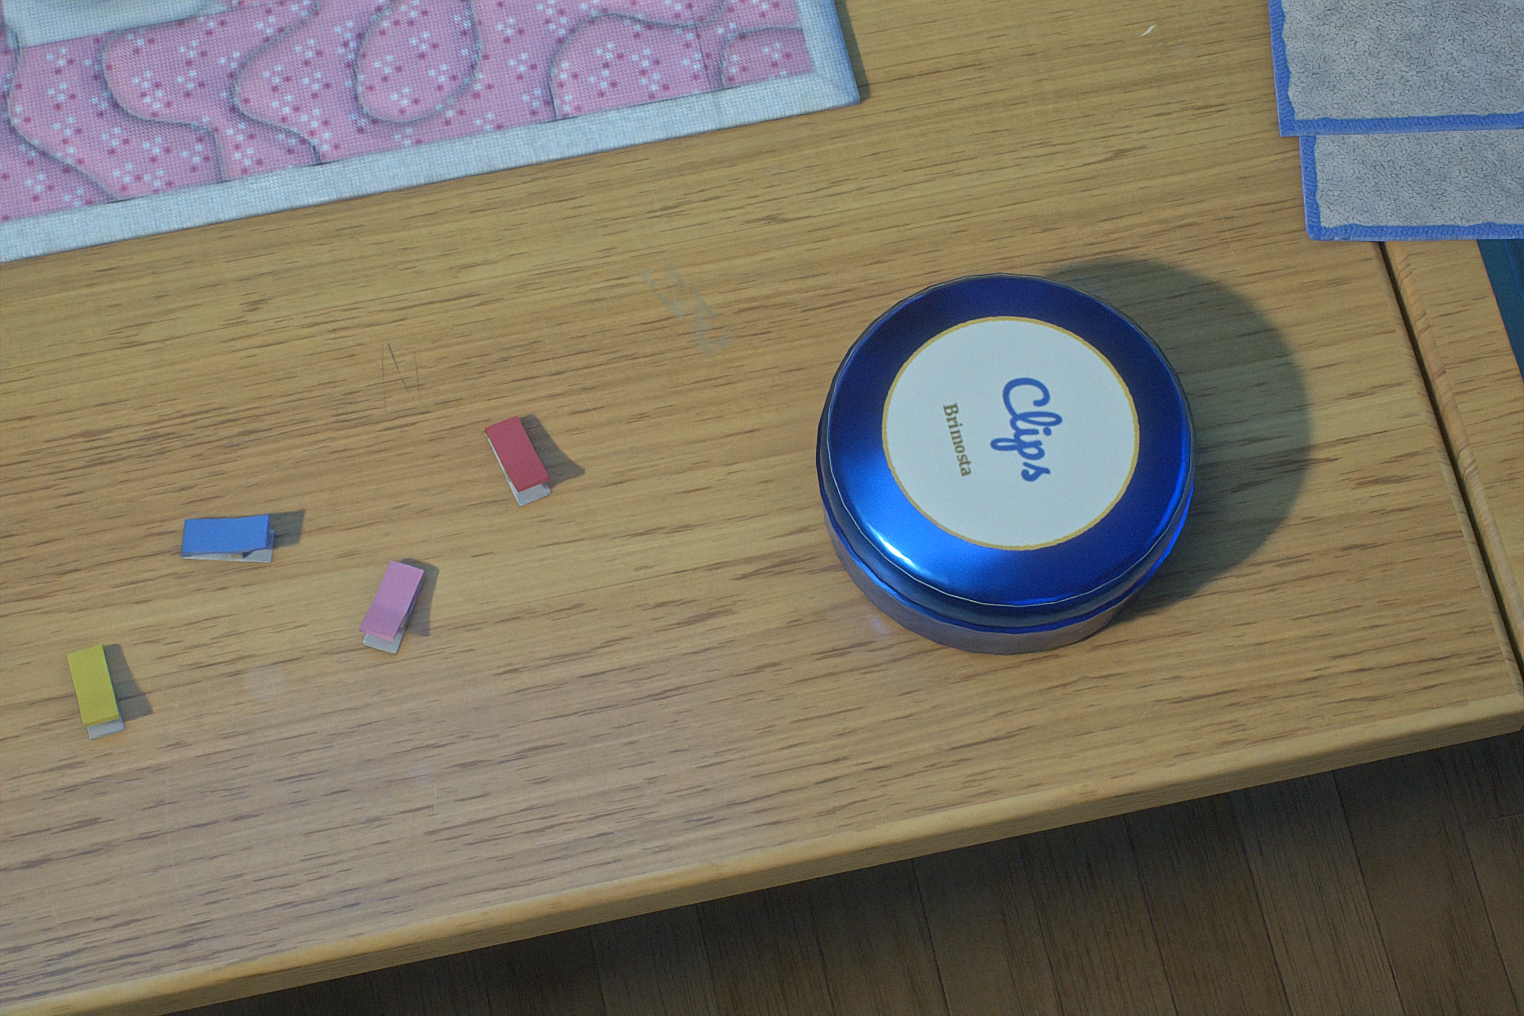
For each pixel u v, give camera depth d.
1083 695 1.023
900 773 1.012
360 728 1.014
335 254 1.075
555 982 1.765
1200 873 1.794
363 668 1.021
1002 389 1.011
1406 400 1.063
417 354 1.062
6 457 1.046
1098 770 1.013
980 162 1.093
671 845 1.002
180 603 1.028
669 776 1.010
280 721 1.014
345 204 1.082
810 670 1.024
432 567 1.035
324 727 1.014
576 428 1.054
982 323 1.020
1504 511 1.049
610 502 1.044
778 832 1.004
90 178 1.079
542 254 1.077
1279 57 1.105
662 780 1.010
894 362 1.015
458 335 1.065
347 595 1.031
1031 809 1.011
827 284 1.075
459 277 1.073
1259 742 1.018
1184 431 1.009
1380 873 1.796
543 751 1.012
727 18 1.107
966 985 1.768
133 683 1.018
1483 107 1.097
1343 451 1.055
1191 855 1.798
